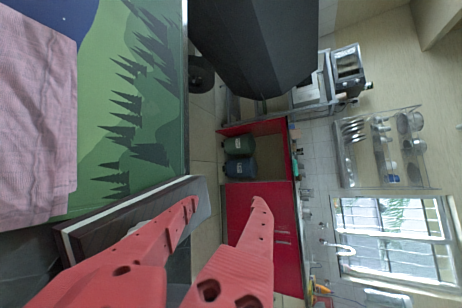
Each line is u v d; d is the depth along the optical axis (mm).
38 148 100
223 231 1860
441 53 1581
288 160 1566
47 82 107
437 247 1525
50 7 119
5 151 89
